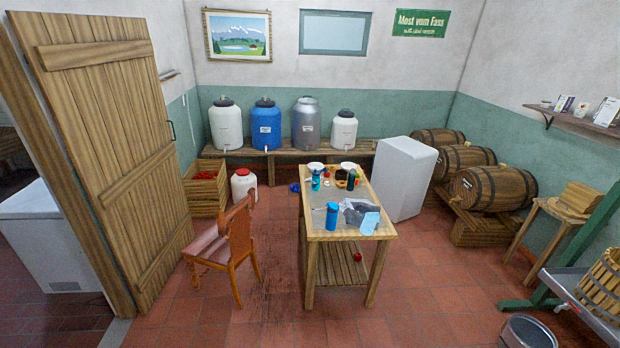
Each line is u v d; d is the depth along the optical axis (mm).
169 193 2181
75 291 2077
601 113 1896
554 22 2365
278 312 2042
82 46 1279
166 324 1930
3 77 1099
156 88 1916
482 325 2009
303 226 2604
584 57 2131
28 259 1880
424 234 2889
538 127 2516
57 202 1454
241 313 2024
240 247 1910
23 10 1130
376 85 3570
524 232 2356
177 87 2791
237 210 1738
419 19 3207
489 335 1944
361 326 1969
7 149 3192
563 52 2290
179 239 2399
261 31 3143
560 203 2122
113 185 1543
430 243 2770
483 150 2936
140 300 1890
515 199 2415
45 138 1239
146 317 1970
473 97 3369
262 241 2707
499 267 2517
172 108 2662
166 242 2174
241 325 1943
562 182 2302
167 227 2184
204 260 1927
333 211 1617
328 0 3045
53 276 1979
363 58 3387
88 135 1374
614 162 1942
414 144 2863
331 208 1608
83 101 1328
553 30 2374
